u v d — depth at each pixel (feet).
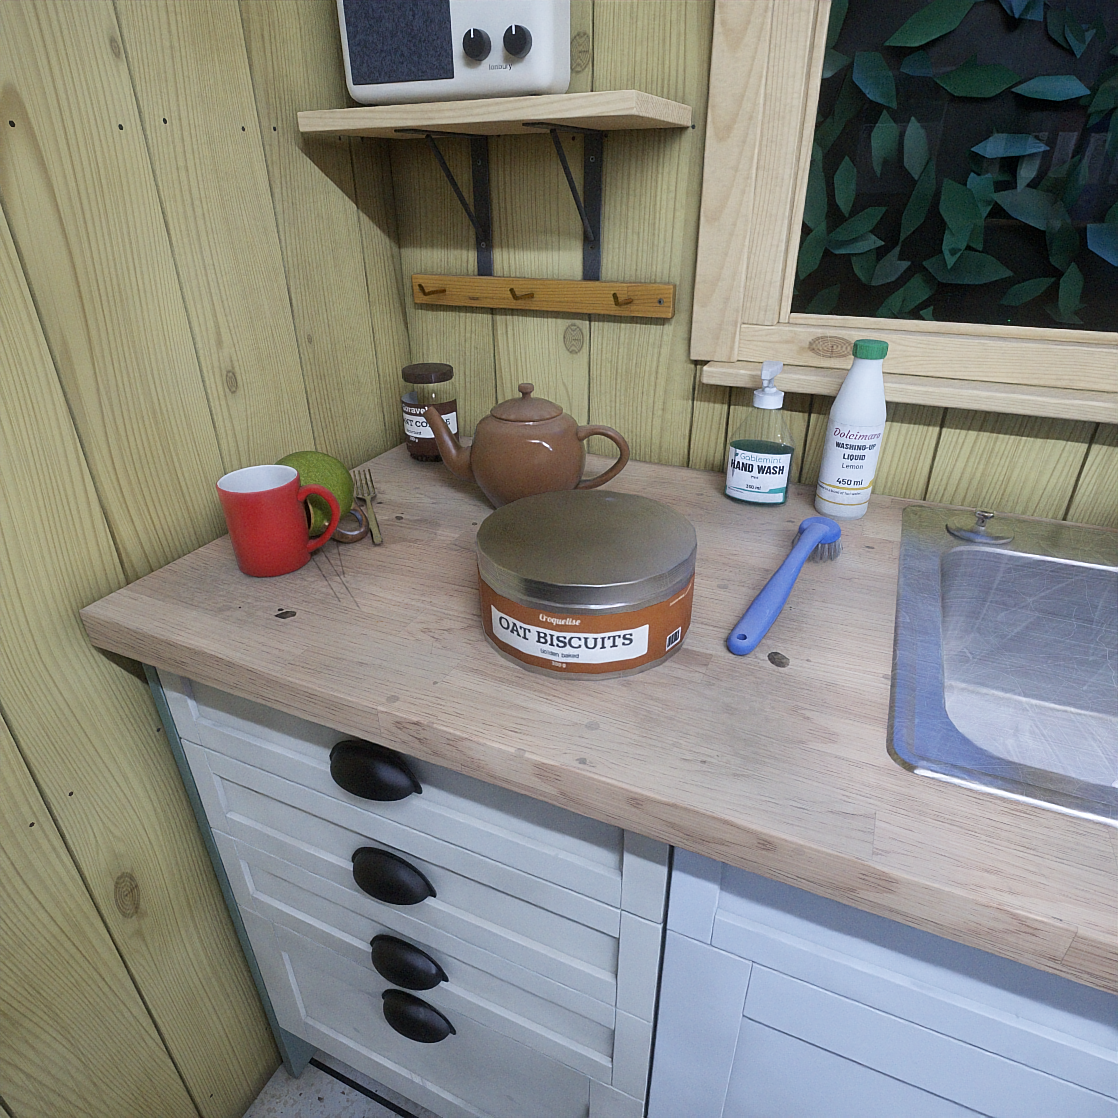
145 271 2.297
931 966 1.625
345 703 1.858
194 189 2.398
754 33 2.439
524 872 2.087
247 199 2.596
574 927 2.135
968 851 1.399
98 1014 2.664
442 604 2.247
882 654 1.981
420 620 2.166
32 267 1.994
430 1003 2.692
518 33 2.373
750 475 2.822
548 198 3.020
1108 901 1.295
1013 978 1.543
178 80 2.273
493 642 2.017
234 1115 3.507
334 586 2.355
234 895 3.012
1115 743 2.447
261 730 2.390
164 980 2.932
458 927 2.364
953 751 1.632
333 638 2.086
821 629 2.095
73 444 2.193
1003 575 2.530
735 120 2.575
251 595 2.310
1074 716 2.573
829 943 1.727
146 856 2.735
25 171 1.931
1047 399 2.464
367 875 2.325
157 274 2.336
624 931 1.999
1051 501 2.724
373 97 2.704
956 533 2.604
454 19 2.469
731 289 2.832
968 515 2.721
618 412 3.313
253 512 2.282
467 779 2.038
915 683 1.853
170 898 2.882
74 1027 2.578
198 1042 3.182
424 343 3.587
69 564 2.252
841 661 1.956
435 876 2.333
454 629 2.120
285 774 2.399
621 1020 2.202
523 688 1.870
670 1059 2.184
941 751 1.633
